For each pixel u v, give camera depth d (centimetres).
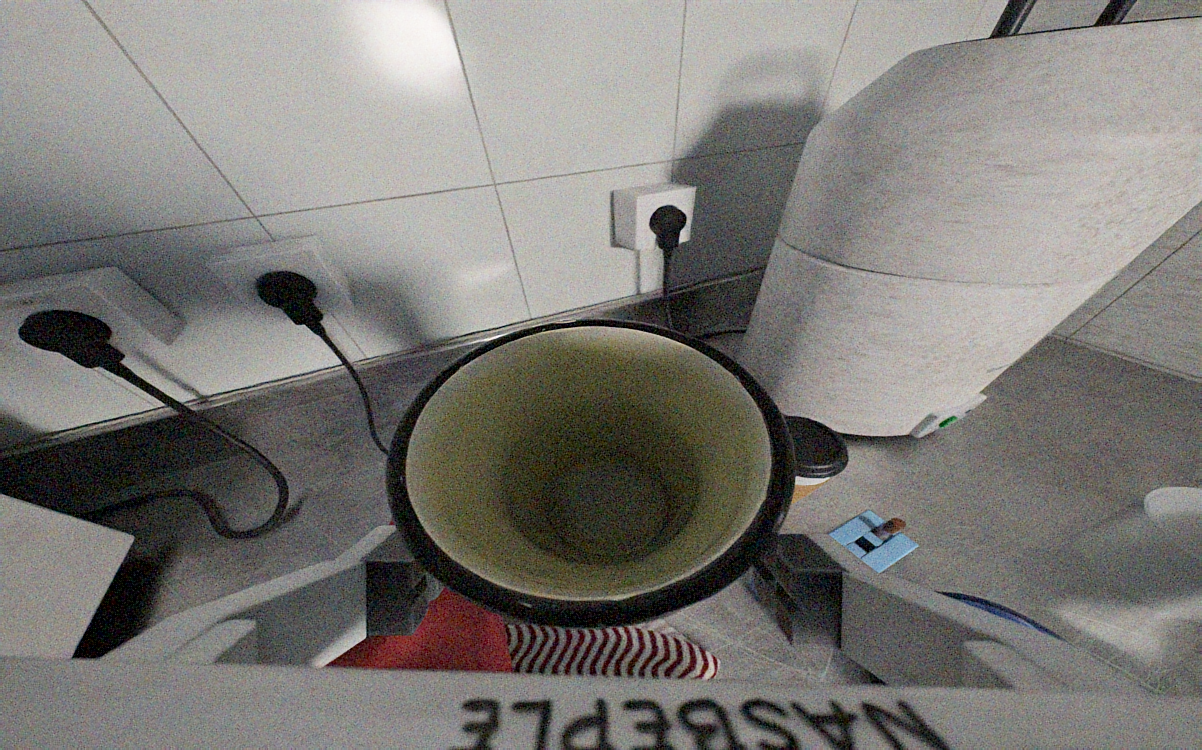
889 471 36.8
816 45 39.1
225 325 35.9
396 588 6.9
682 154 41.8
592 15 30.5
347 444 44.9
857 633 6.4
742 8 34.2
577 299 50.4
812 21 37.3
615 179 40.8
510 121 33.3
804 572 6.7
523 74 31.4
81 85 23.3
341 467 41.9
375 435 41.7
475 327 47.1
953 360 29.9
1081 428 39.6
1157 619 25.8
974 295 25.5
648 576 7.5
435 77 29.4
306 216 32.4
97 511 38.1
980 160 20.6
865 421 37.3
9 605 24.6
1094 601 26.9
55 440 35.8
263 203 30.7
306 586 6.1
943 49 22.4
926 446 39.0
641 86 35.5
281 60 25.7
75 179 25.9
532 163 36.5
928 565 29.6
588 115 35.4
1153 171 19.0
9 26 21.0
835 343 32.8
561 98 33.6
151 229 29.2
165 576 32.9
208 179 28.5
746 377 8.2
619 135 37.8
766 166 47.2
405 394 47.5
